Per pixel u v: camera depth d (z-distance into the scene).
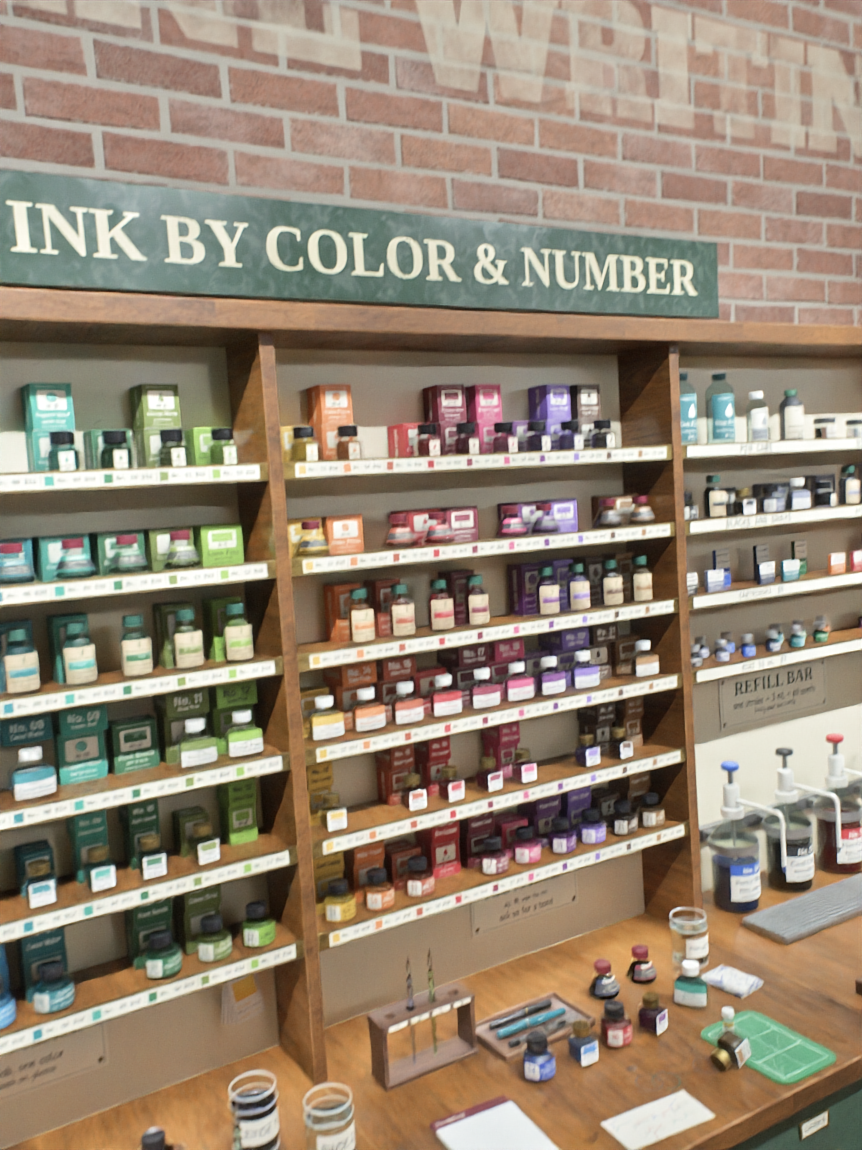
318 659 1.567
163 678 1.442
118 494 1.542
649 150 2.111
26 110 1.489
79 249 1.484
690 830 1.995
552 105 1.979
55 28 1.509
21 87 1.487
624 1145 1.403
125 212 1.515
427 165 1.838
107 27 1.544
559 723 2.003
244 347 1.547
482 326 1.661
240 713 1.543
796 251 2.358
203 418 1.606
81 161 1.532
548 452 1.784
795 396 2.199
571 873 2.029
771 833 2.198
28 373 1.470
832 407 2.391
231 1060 1.672
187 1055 1.633
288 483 1.685
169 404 1.515
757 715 2.294
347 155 1.756
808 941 1.968
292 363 1.681
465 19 1.866
